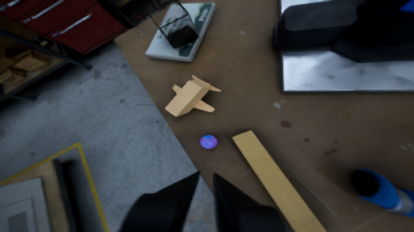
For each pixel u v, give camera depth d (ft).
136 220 0.167
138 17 4.709
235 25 1.165
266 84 0.972
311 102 0.876
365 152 0.750
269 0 1.154
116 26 4.565
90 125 4.565
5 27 4.388
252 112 0.943
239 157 0.887
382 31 0.714
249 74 1.021
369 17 0.709
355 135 0.780
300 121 0.862
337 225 0.699
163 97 1.139
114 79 4.868
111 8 5.118
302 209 0.694
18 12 3.326
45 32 3.908
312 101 0.876
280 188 0.738
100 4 3.861
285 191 0.730
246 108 0.960
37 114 5.302
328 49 0.887
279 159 0.833
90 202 3.838
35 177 3.801
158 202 0.188
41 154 4.717
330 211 0.719
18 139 5.174
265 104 0.938
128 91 4.580
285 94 0.925
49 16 3.630
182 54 1.118
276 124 0.889
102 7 3.938
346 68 0.833
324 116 0.839
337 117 0.823
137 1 5.039
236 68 1.058
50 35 4.023
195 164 0.936
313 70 0.874
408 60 0.769
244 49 1.086
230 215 0.212
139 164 3.805
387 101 0.788
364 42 0.811
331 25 0.746
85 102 4.893
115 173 3.898
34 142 4.943
